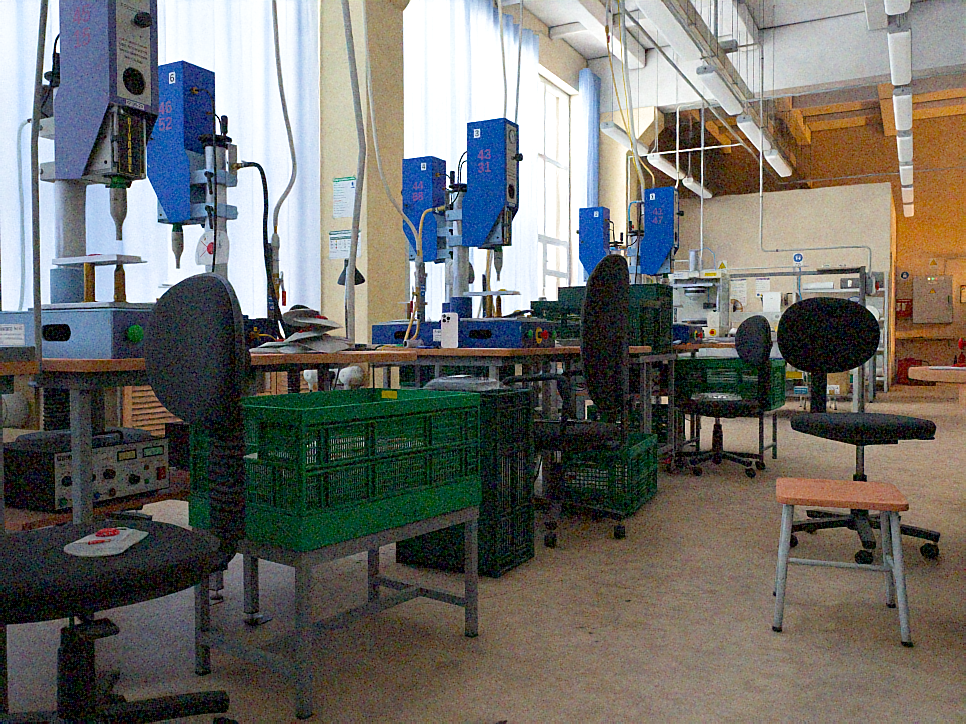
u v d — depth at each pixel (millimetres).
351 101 5979
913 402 9563
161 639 2096
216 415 1455
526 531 2836
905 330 14849
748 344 4741
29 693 1779
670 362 4619
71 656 1393
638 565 2764
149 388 4603
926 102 13568
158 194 2716
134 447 2134
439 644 2057
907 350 14842
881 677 1850
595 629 2159
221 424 1483
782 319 3132
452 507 2014
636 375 4848
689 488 4168
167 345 1598
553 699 1742
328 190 6101
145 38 1968
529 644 2055
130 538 1428
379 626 2186
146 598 1286
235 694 1771
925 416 7885
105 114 1918
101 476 2047
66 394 3338
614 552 2932
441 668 1908
